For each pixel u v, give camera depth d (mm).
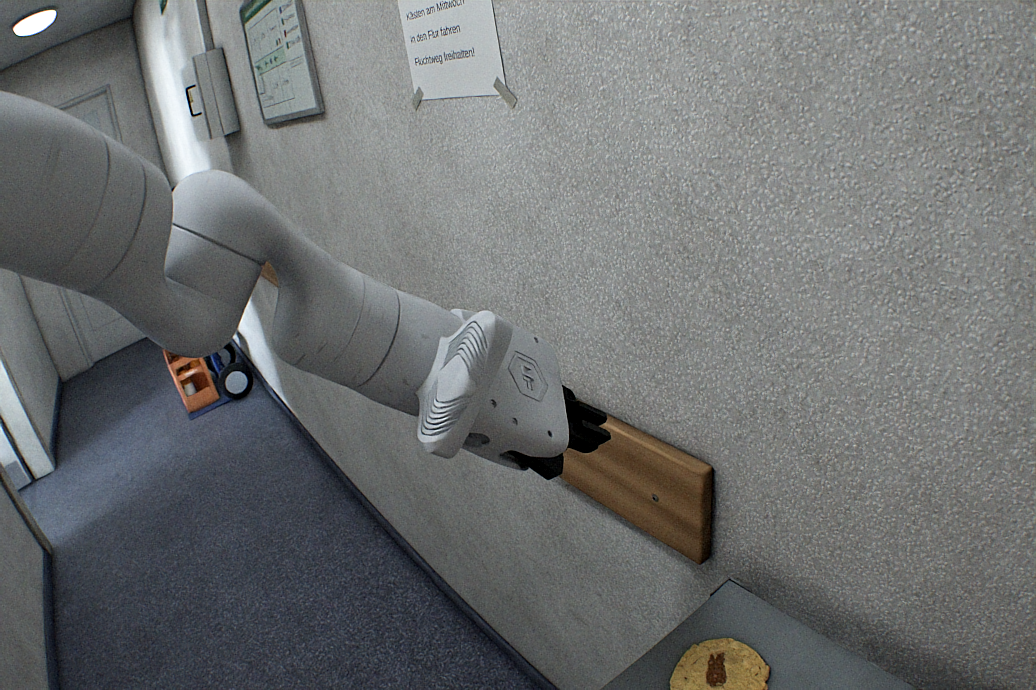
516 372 455
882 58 316
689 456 649
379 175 990
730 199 478
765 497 583
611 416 741
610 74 517
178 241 291
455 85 710
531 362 474
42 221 179
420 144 840
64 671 1568
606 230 617
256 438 2780
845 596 534
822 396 481
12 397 2561
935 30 275
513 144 675
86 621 1792
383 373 380
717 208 493
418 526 1736
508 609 1406
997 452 353
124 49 3510
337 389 1834
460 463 1231
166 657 1647
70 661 1612
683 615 796
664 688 525
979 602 396
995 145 278
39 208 175
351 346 360
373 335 366
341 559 1998
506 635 1523
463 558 1511
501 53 619
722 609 592
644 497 724
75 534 2274
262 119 1387
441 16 669
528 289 777
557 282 722
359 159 1029
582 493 883
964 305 343
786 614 566
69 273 210
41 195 173
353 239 1207
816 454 509
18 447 2646
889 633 497
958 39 265
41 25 2319
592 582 980
